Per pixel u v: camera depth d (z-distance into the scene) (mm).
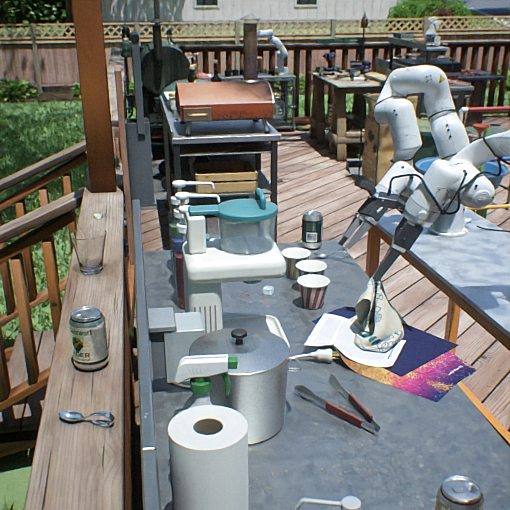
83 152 3900
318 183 6299
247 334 1366
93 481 1075
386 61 7484
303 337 1732
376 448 1320
